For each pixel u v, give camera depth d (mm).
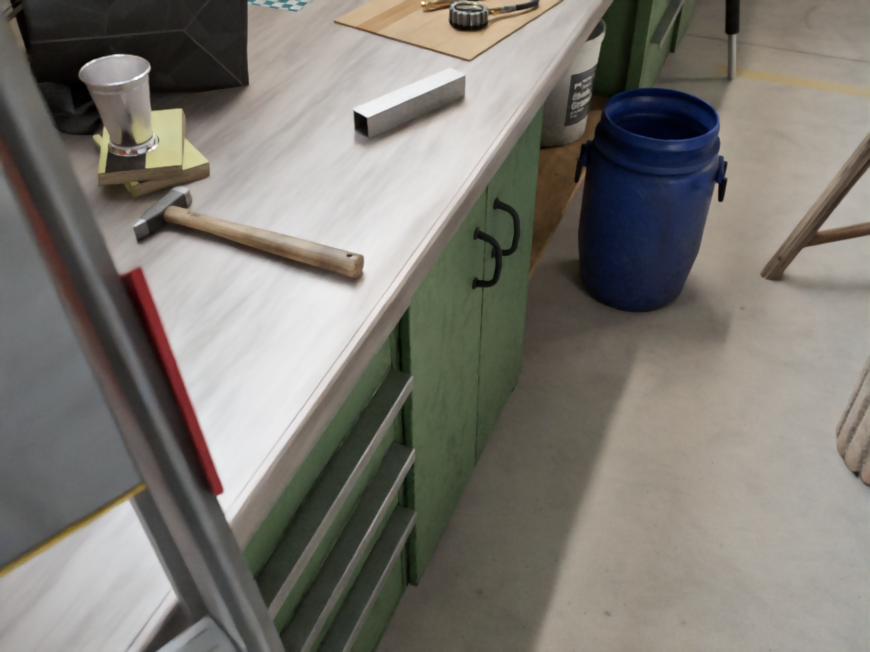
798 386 2115
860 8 3924
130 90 1109
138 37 1275
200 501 564
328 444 1061
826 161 2915
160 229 1101
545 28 1580
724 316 2312
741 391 2102
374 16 1611
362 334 951
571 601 1676
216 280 1023
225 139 1274
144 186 1155
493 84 1410
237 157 1235
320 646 1226
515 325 1840
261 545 951
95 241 463
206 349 933
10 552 472
